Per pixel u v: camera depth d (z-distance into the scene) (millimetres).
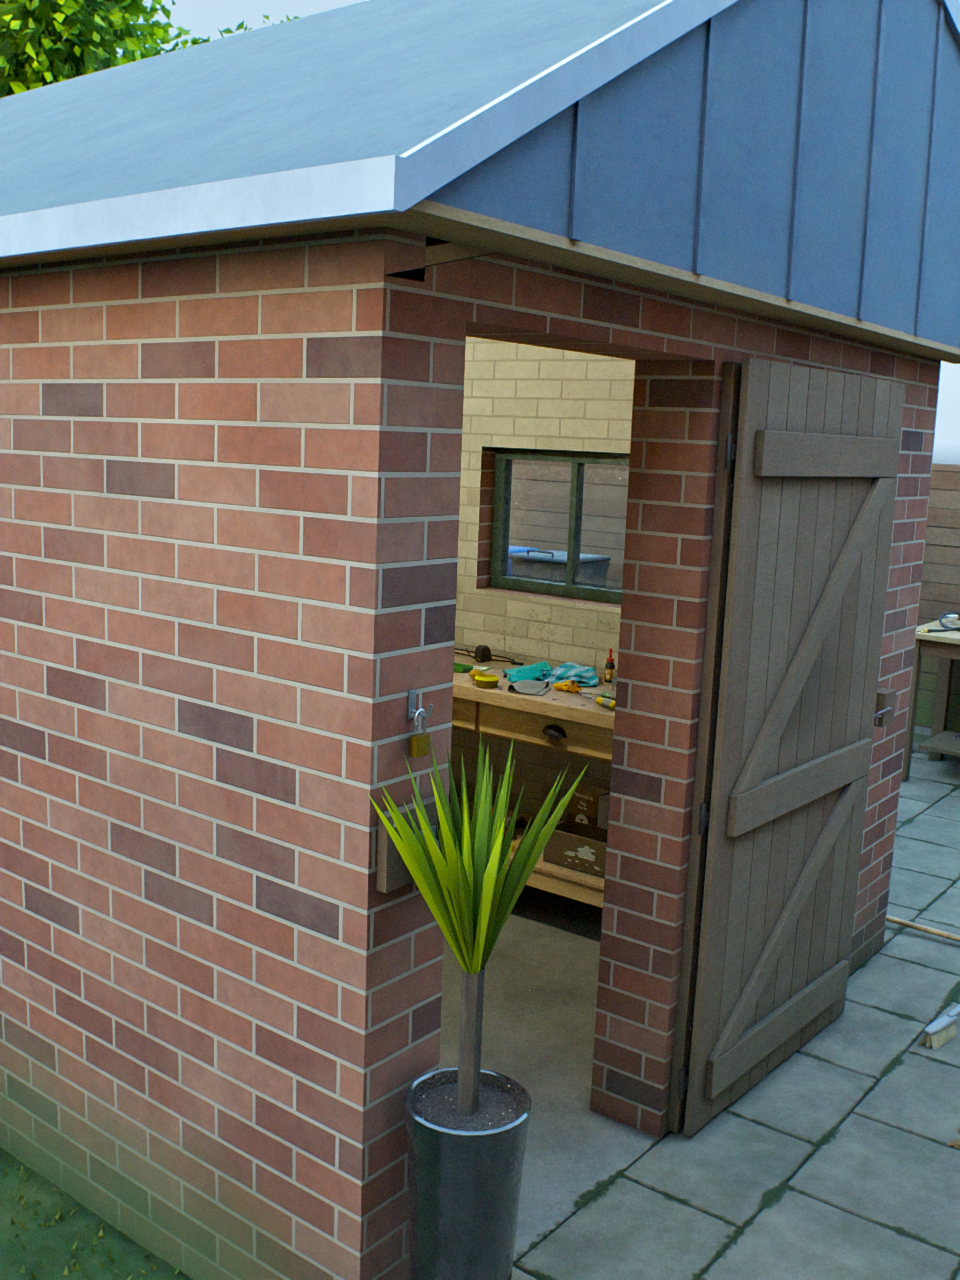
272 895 2256
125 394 2364
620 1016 3203
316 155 1963
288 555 2131
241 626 2227
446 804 2168
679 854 3040
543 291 2271
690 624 2952
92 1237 2685
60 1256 2614
